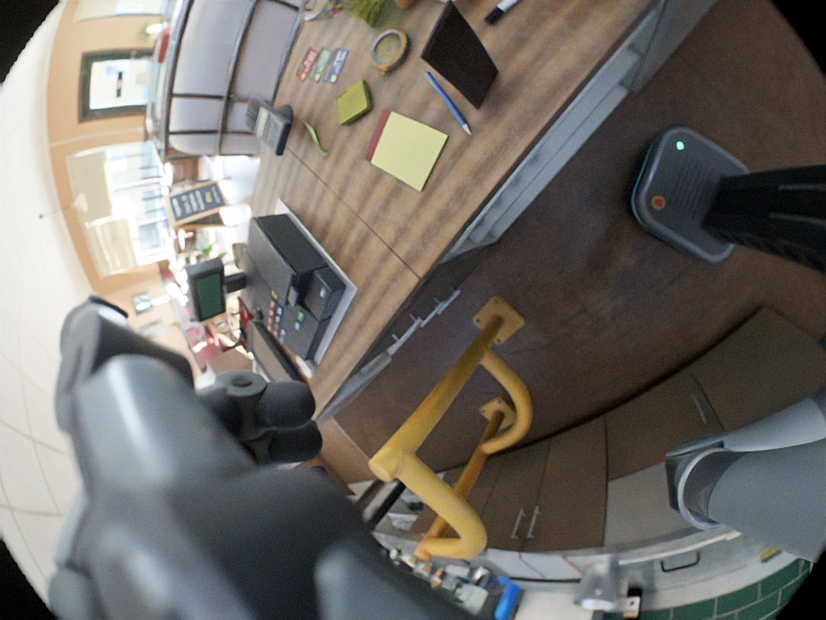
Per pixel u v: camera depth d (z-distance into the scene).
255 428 0.058
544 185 0.920
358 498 2.952
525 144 0.293
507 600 0.764
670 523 0.391
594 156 0.837
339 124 0.438
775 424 0.080
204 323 2.656
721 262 0.643
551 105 0.251
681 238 0.597
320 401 0.955
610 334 1.071
